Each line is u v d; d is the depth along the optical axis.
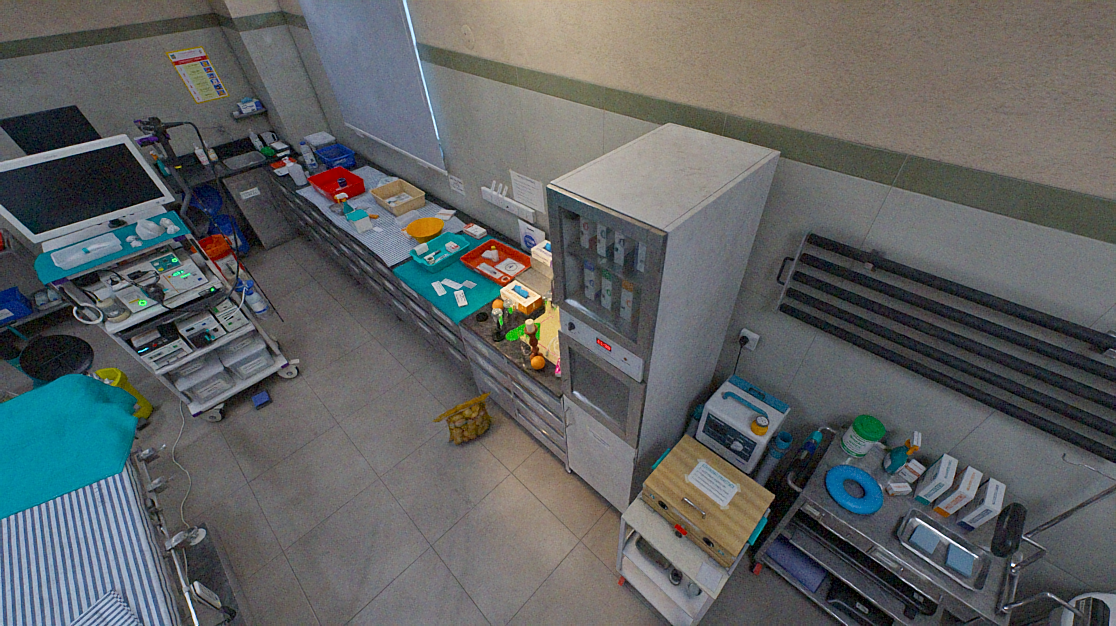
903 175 1.339
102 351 3.709
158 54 3.858
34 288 3.976
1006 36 1.058
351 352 3.579
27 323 4.016
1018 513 1.440
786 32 1.361
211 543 2.401
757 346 2.097
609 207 1.258
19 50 3.342
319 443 2.969
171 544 1.778
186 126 4.200
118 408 2.207
